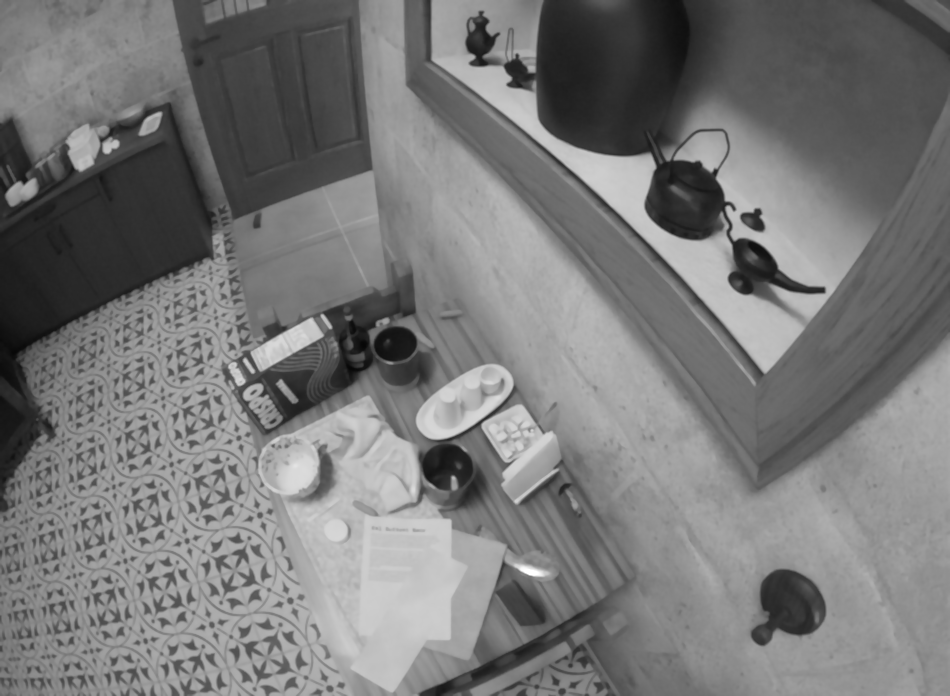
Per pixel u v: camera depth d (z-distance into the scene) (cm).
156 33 138.1
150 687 94.6
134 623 108.4
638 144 54.1
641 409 57.1
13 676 69.2
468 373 89.3
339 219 221.6
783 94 39.9
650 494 61.2
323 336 75.9
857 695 25.3
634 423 59.7
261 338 178.0
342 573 66.9
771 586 38.3
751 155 48.7
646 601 72.4
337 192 235.4
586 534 73.2
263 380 71.9
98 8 108.5
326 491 75.4
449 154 84.1
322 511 72.9
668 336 44.7
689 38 43.8
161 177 163.3
